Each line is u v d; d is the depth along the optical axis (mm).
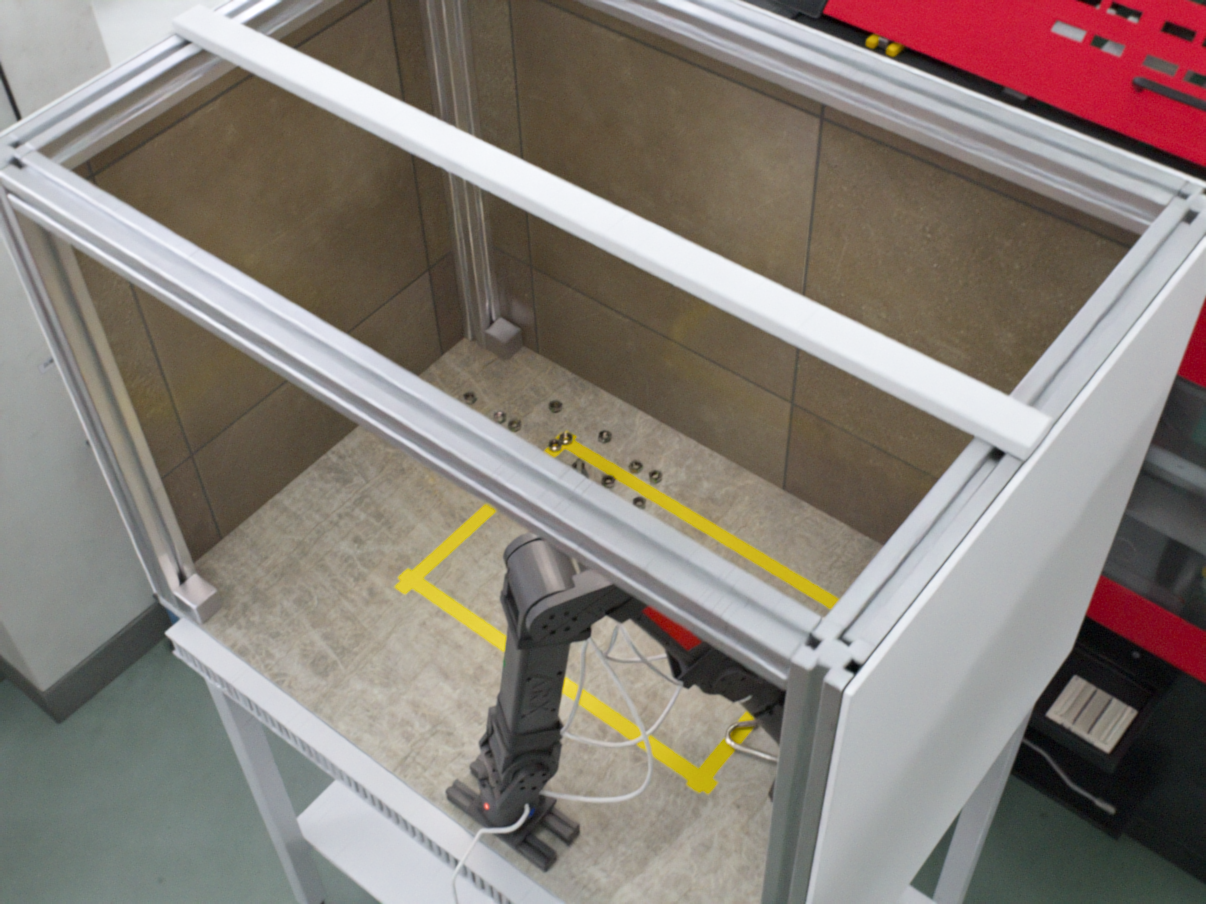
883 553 988
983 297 1464
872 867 1289
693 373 1854
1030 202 1356
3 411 2262
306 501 1894
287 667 1727
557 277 1916
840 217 1523
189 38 1415
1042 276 1400
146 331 1583
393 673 1717
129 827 2573
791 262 1612
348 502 1891
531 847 1546
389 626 1762
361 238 1800
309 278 1757
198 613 1753
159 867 2522
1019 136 1284
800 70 1395
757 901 1521
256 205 1628
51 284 1398
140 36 2398
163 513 1681
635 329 1876
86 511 2508
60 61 2044
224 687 1759
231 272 1195
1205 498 1930
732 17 1430
